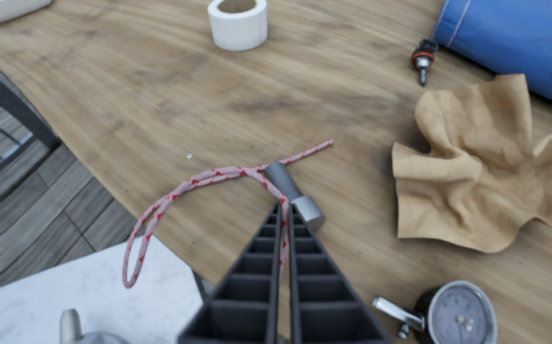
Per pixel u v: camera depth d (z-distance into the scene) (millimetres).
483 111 225
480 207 214
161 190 237
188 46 358
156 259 344
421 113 234
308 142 265
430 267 197
